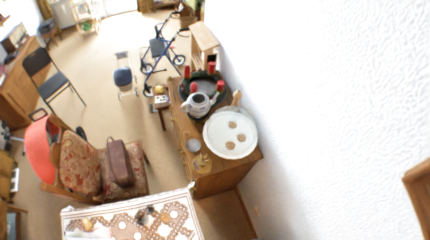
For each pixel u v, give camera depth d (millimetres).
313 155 636
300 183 739
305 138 668
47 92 1635
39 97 2187
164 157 1834
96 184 1067
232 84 1271
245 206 1529
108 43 3013
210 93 1259
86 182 959
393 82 287
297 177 756
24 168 1538
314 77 556
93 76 2475
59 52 2882
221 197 1635
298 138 712
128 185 1149
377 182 361
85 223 735
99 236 736
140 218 833
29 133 1045
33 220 1233
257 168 1161
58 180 779
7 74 1455
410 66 232
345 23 374
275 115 850
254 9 776
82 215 789
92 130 1945
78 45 3003
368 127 384
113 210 834
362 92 386
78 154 972
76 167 905
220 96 1207
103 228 766
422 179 205
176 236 796
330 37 442
